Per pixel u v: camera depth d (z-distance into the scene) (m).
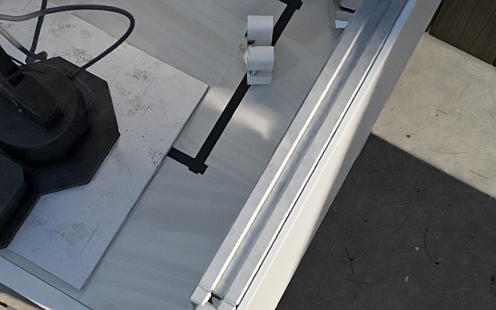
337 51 0.544
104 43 1.156
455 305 1.741
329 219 1.807
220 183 1.093
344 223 1.804
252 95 1.139
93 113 1.107
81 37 1.159
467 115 1.900
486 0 1.705
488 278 1.763
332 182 0.751
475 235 1.797
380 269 1.767
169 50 1.163
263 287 0.536
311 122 0.533
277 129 1.121
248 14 1.186
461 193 1.831
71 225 1.060
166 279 1.045
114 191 1.077
